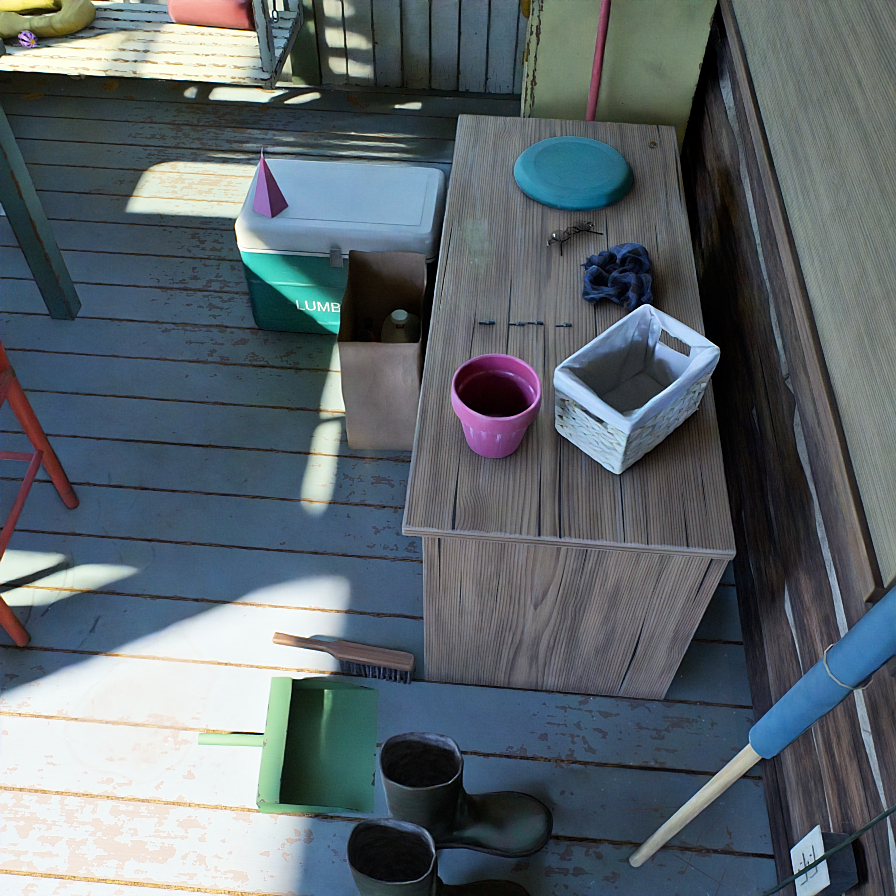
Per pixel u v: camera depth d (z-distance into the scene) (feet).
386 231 7.114
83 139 9.923
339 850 5.253
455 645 5.512
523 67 10.055
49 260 7.554
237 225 7.184
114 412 7.389
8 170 6.876
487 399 4.868
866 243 3.707
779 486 5.206
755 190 6.109
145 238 8.835
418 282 7.112
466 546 4.648
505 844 5.158
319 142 9.945
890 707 3.680
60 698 5.822
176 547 6.565
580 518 4.542
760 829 5.357
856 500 3.580
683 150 9.231
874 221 3.643
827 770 4.227
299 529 6.680
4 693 5.838
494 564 4.760
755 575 5.628
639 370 5.051
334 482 6.961
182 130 10.063
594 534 4.481
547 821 5.232
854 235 3.839
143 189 9.349
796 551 4.865
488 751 5.637
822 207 4.247
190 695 5.846
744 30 5.927
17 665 5.963
